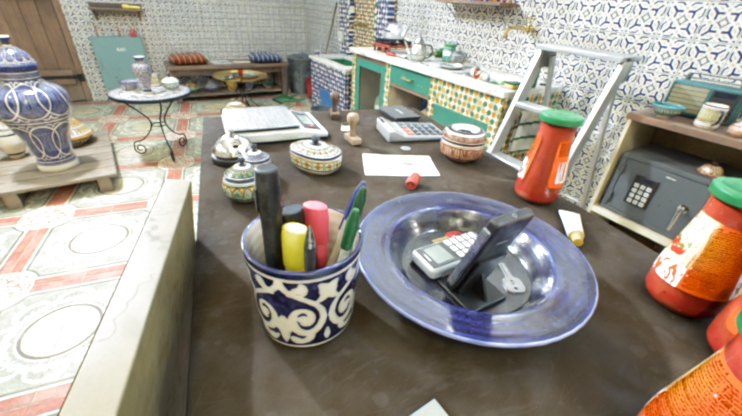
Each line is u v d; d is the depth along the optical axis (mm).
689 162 1555
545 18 2097
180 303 380
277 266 325
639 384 327
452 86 2185
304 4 4816
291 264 315
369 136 866
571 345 361
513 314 337
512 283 412
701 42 1542
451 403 301
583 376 331
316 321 316
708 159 1603
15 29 3528
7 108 2008
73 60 3861
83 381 209
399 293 349
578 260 412
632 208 1655
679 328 389
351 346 344
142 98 2522
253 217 528
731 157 1541
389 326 367
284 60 5028
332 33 4386
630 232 1943
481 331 314
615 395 316
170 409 338
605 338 371
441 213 504
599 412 302
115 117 3670
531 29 2151
